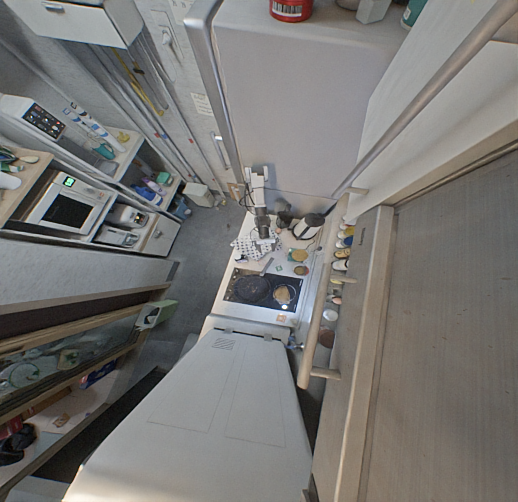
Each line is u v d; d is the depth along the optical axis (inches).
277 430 12.81
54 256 27.95
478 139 3.32
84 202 34.93
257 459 10.64
